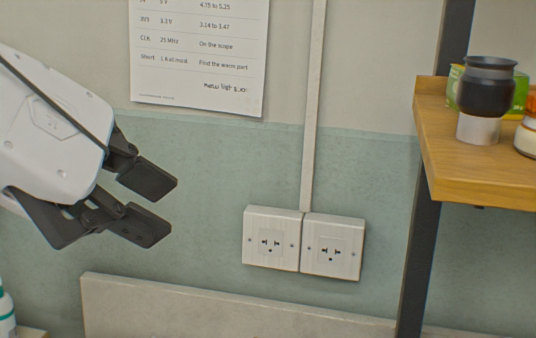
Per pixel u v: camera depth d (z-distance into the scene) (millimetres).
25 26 752
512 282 723
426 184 624
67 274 884
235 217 782
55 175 326
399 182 711
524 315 735
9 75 340
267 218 737
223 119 734
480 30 629
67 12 732
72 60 754
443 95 579
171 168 777
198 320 818
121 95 756
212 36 694
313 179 736
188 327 826
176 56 713
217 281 826
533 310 730
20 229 874
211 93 720
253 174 753
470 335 738
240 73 702
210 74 712
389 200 722
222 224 790
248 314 795
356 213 739
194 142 756
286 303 792
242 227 785
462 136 417
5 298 832
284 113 713
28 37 757
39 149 327
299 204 753
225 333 815
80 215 352
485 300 740
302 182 730
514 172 356
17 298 926
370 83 676
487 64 388
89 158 353
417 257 657
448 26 563
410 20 642
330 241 727
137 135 771
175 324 830
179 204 795
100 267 865
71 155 343
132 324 848
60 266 882
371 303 780
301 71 689
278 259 755
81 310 903
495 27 624
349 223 721
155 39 712
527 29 617
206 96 723
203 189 778
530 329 740
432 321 769
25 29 754
